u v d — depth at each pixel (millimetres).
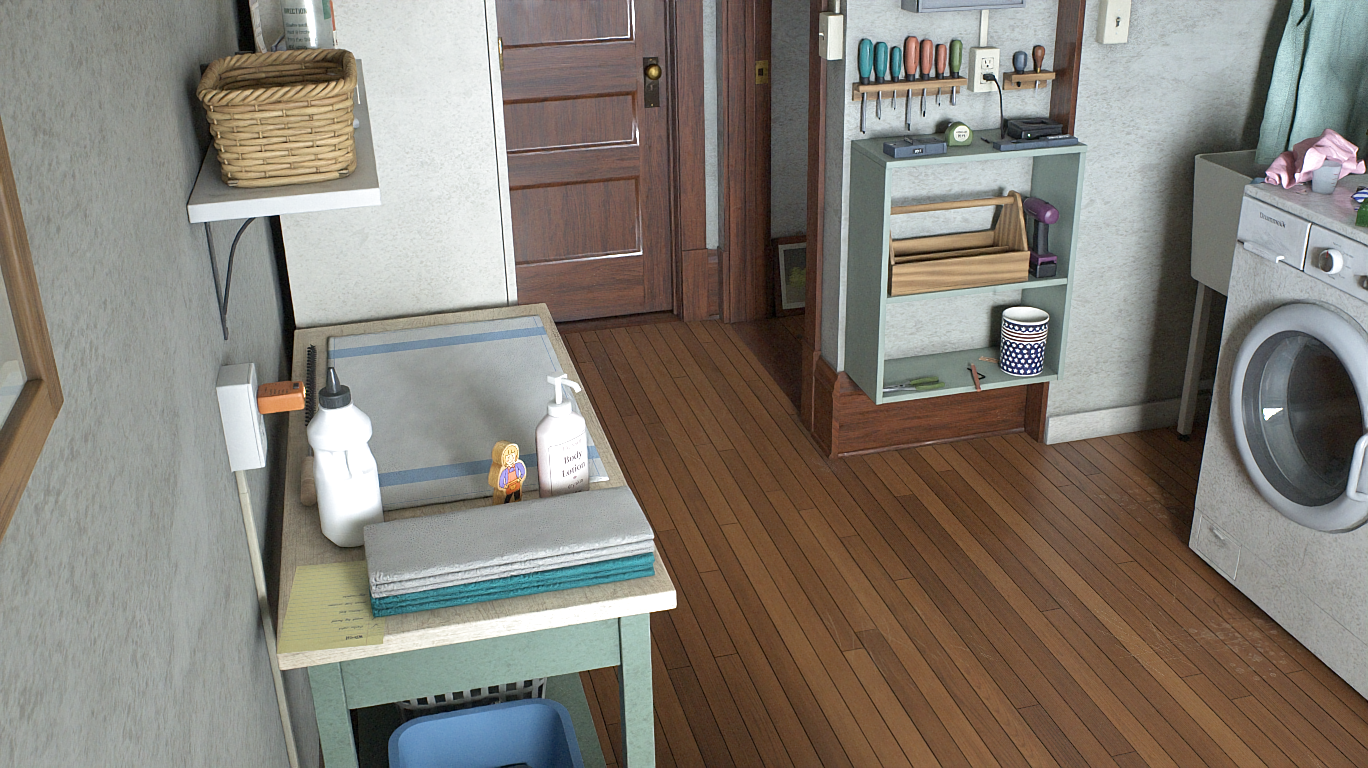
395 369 2318
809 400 3934
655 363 4504
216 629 1315
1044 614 3060
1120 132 3535
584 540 1650
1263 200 2818
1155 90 3511
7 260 688
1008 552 3319
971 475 3704
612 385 4341
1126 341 3812
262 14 2341
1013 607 3091
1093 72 3444
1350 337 2565
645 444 3933
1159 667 2858
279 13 2348
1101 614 3053
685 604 3139
